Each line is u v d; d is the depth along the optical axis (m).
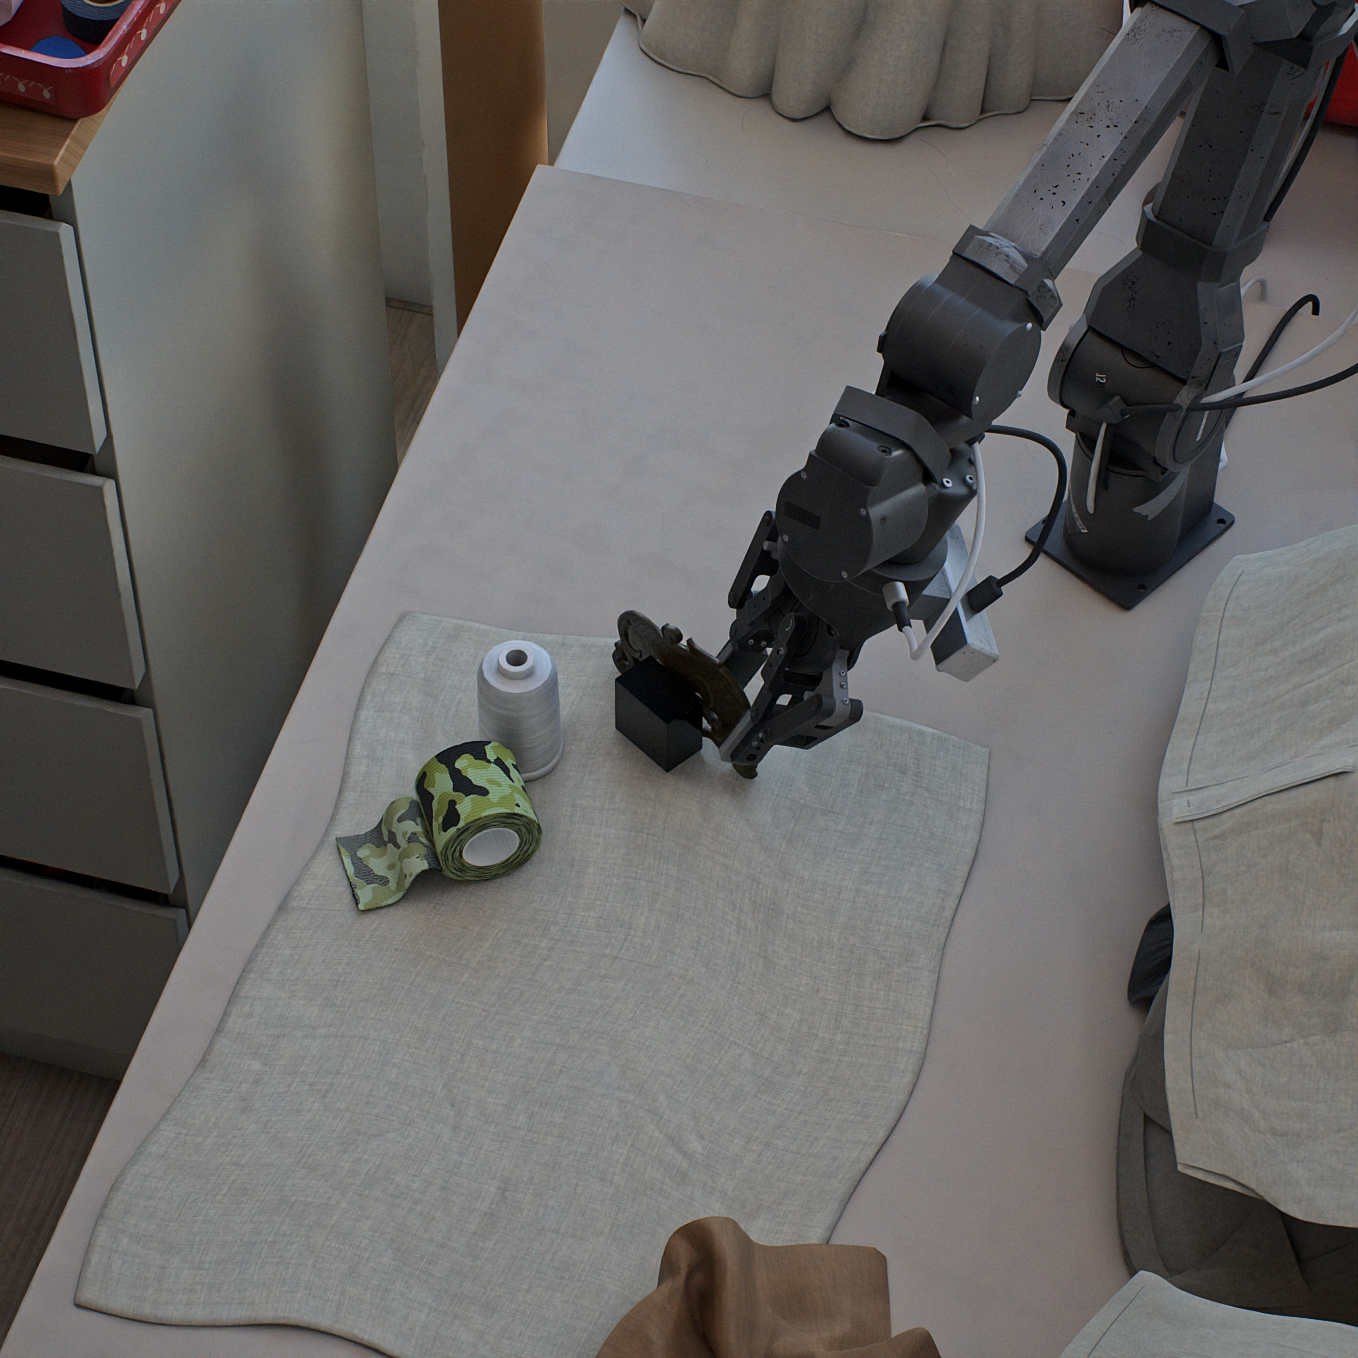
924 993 1.921
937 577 1.930
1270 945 1.785
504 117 2.460
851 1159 1.856
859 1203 1.842
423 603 2.093
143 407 2.318
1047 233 1.801
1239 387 1.986
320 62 2.520
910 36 2.324
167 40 2.219
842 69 2.367
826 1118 1.872
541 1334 1.794
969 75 2.360
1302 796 1.806
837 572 1.805
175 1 2.145
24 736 2.505
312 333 2.636
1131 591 2.093
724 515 2.136
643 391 2.199
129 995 2.715
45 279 2.153
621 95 2.411
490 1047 1.900
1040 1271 1.818
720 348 2.222
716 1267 1.759
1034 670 2.062
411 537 2.125
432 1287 1.811
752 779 2.011
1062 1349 1.790
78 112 2.086
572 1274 1.815
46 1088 2.876
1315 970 1.777
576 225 2.290
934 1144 1.864
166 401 2.359
